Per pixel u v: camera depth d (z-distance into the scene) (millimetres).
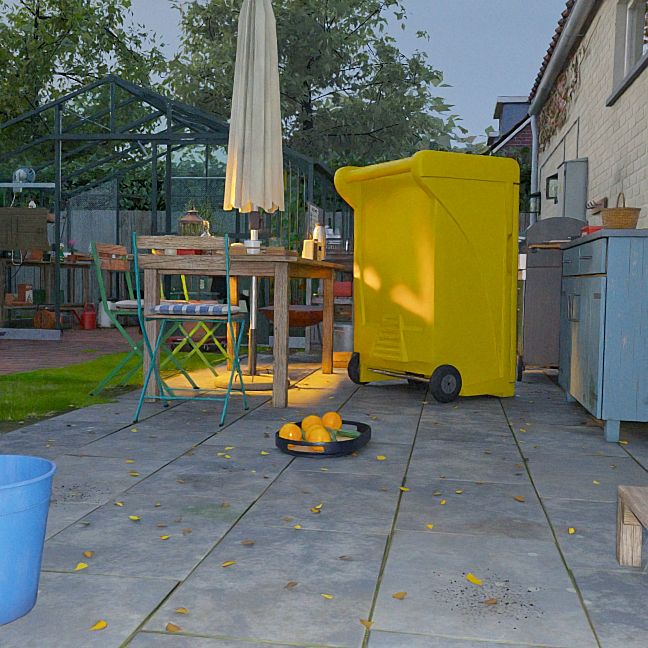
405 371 4823
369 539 1952
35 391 4319
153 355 3689
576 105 7431
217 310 3515
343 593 1611
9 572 1432
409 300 4378
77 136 7772
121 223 11612
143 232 11558
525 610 1546
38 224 7976
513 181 4364
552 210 9008
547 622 1494
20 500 1425
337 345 6450
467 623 1480
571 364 3955
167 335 4566
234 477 2540
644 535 2037
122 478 2507
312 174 7489
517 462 2841
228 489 2392
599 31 6342
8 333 8044
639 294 3192
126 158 19088
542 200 10068
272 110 4636
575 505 2297
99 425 3392
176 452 2894
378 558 1819
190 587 1629
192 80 23634
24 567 1459
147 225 11543
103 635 1406
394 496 2350
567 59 8159
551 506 2280
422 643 1394
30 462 1619
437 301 4180
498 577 1717
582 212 6690
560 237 5105
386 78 26798
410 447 3057
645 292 3189
